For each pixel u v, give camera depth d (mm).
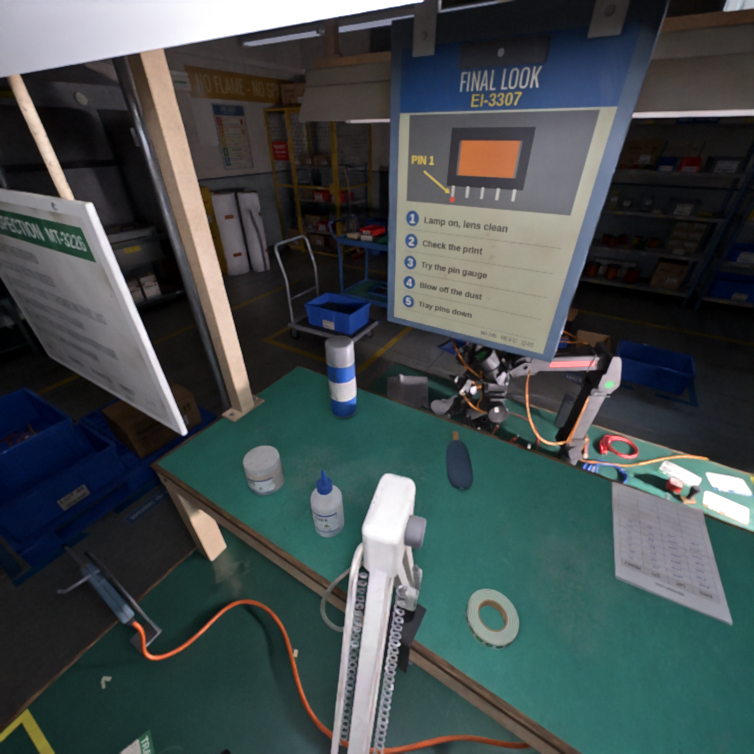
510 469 761
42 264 356
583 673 474
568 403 1309
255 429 867
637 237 4256
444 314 484
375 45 4843
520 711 443
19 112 3163
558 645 500
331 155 5462
